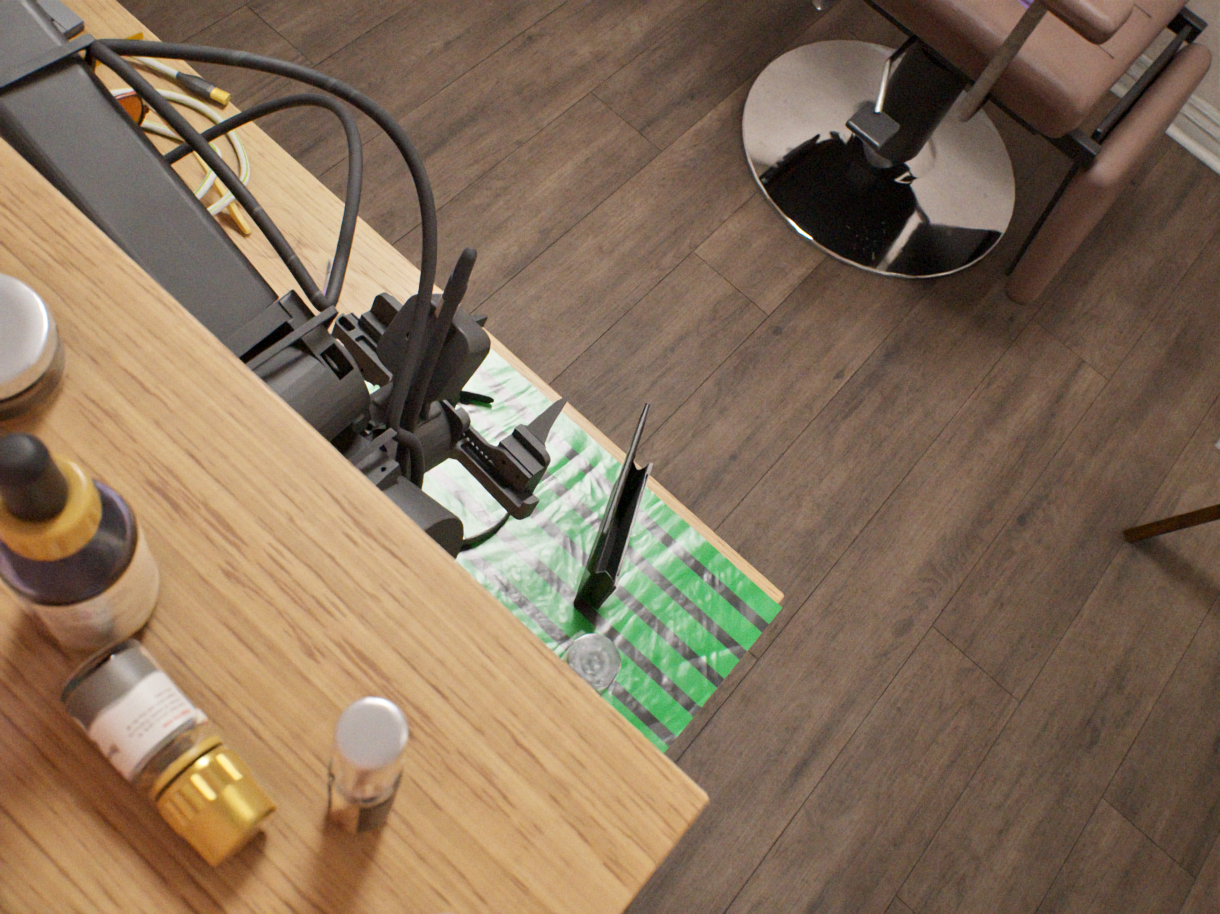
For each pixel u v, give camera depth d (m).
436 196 2.023
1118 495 2.064
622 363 1.960
